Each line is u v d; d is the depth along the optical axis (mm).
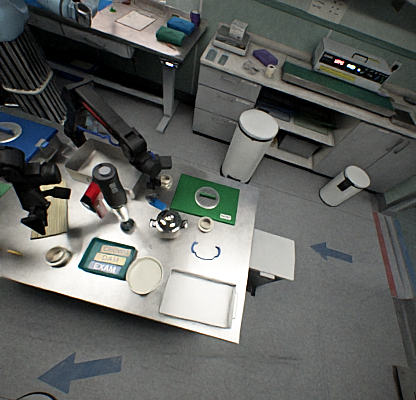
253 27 1924
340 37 1838
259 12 1826
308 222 2120
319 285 1797
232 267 844
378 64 1720
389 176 2192
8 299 1317
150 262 782
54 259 692
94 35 1573
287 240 1315
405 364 1612
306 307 1678
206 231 874
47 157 887
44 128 892
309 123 2190
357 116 1730
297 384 1403
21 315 1291
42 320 1299
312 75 1744
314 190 2371
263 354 1451
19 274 685
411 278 2031
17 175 538
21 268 694
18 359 1190
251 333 1502
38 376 1172
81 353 1259
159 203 913
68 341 1274
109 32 1529
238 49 1767
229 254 869
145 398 1216
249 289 1519
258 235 1287
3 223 752
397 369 1517
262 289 1679
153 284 746
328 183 2247
